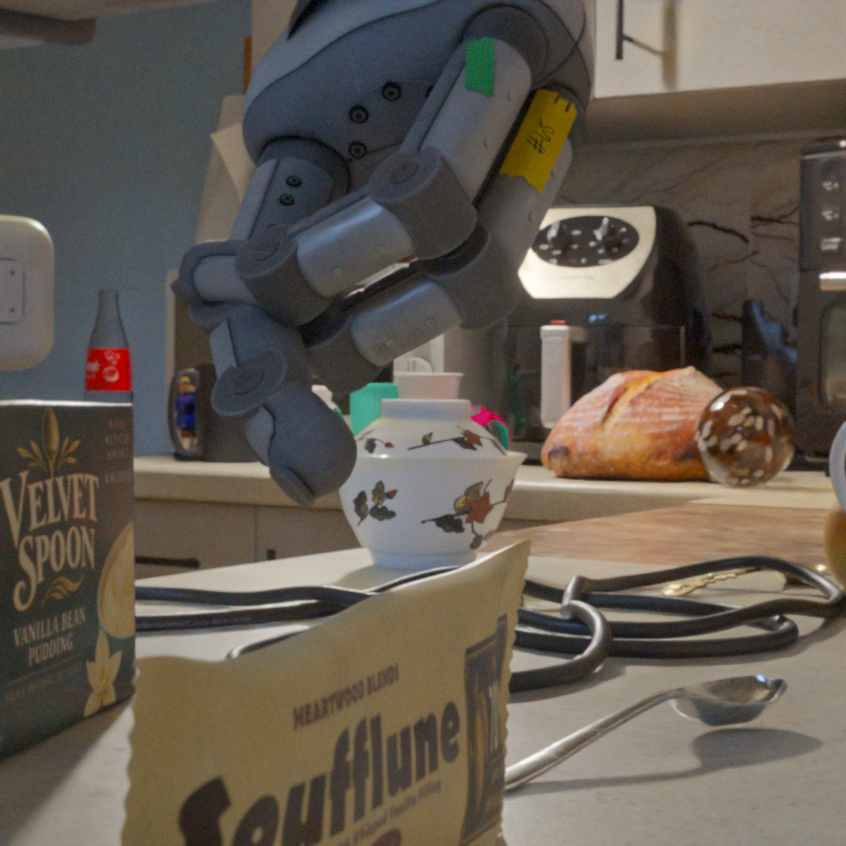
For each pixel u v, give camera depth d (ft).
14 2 2.282
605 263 6.425
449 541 2.753
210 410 6.447
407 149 1.154
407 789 0.860
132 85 15.751
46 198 14.786
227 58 17.014
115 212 15.585
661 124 7.019
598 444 5.537
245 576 2.655
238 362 1.140
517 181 1.220
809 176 5.974
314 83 1.285
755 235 7.244
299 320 1.170
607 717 1.375
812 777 1.321
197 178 16.635
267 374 1.118
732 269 7.297
